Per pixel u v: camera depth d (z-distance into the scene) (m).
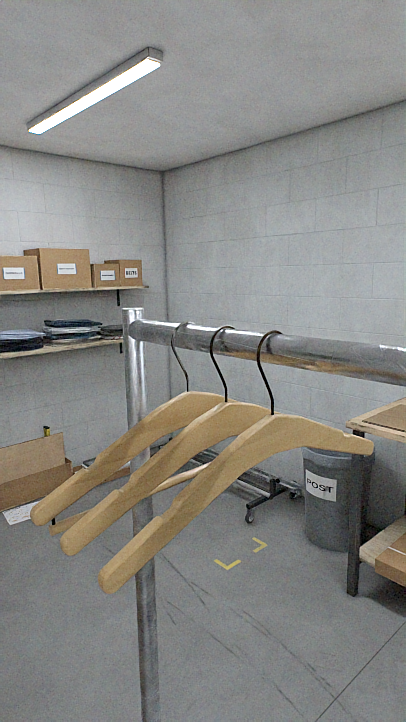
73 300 3.588
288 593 2.343
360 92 2.308
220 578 2.463
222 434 0.541
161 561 2.616
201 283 3.807
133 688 1.840
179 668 1.923
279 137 3.033
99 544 2.793
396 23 1.681
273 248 3.204
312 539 2.760
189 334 0.557
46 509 0.481
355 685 1.837
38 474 3.353
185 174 3.764
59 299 3.513
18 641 2.087
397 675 1.880
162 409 0.567
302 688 1.826
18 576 2.524
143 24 1.637
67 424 3.693
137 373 0.670
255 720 1.704
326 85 2.207
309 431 0.536
